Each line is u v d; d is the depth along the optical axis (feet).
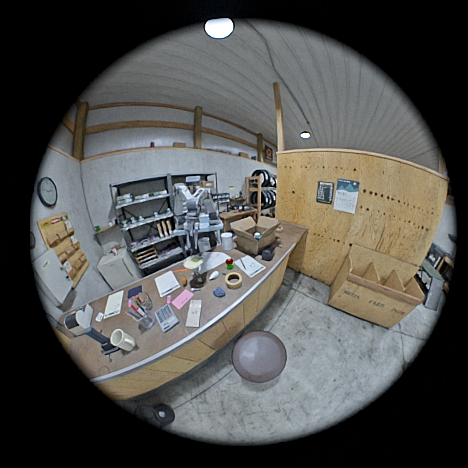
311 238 4.891
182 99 3.262
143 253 4.573
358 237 3.134
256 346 1.361
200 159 6.360
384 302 1.519
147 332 0.872
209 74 1.878
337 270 4.145
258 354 1.208
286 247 3.299
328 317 3.034
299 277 5.627
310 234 4.878
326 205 3.911
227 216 7.517
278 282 3.948
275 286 3.801
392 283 1.651
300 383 1.072
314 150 3.351
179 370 1.084
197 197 1.828
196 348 1.357
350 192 2.949
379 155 1.497
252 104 4.758
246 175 10.037
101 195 2.583
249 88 3.167
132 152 3.145
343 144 7.434
